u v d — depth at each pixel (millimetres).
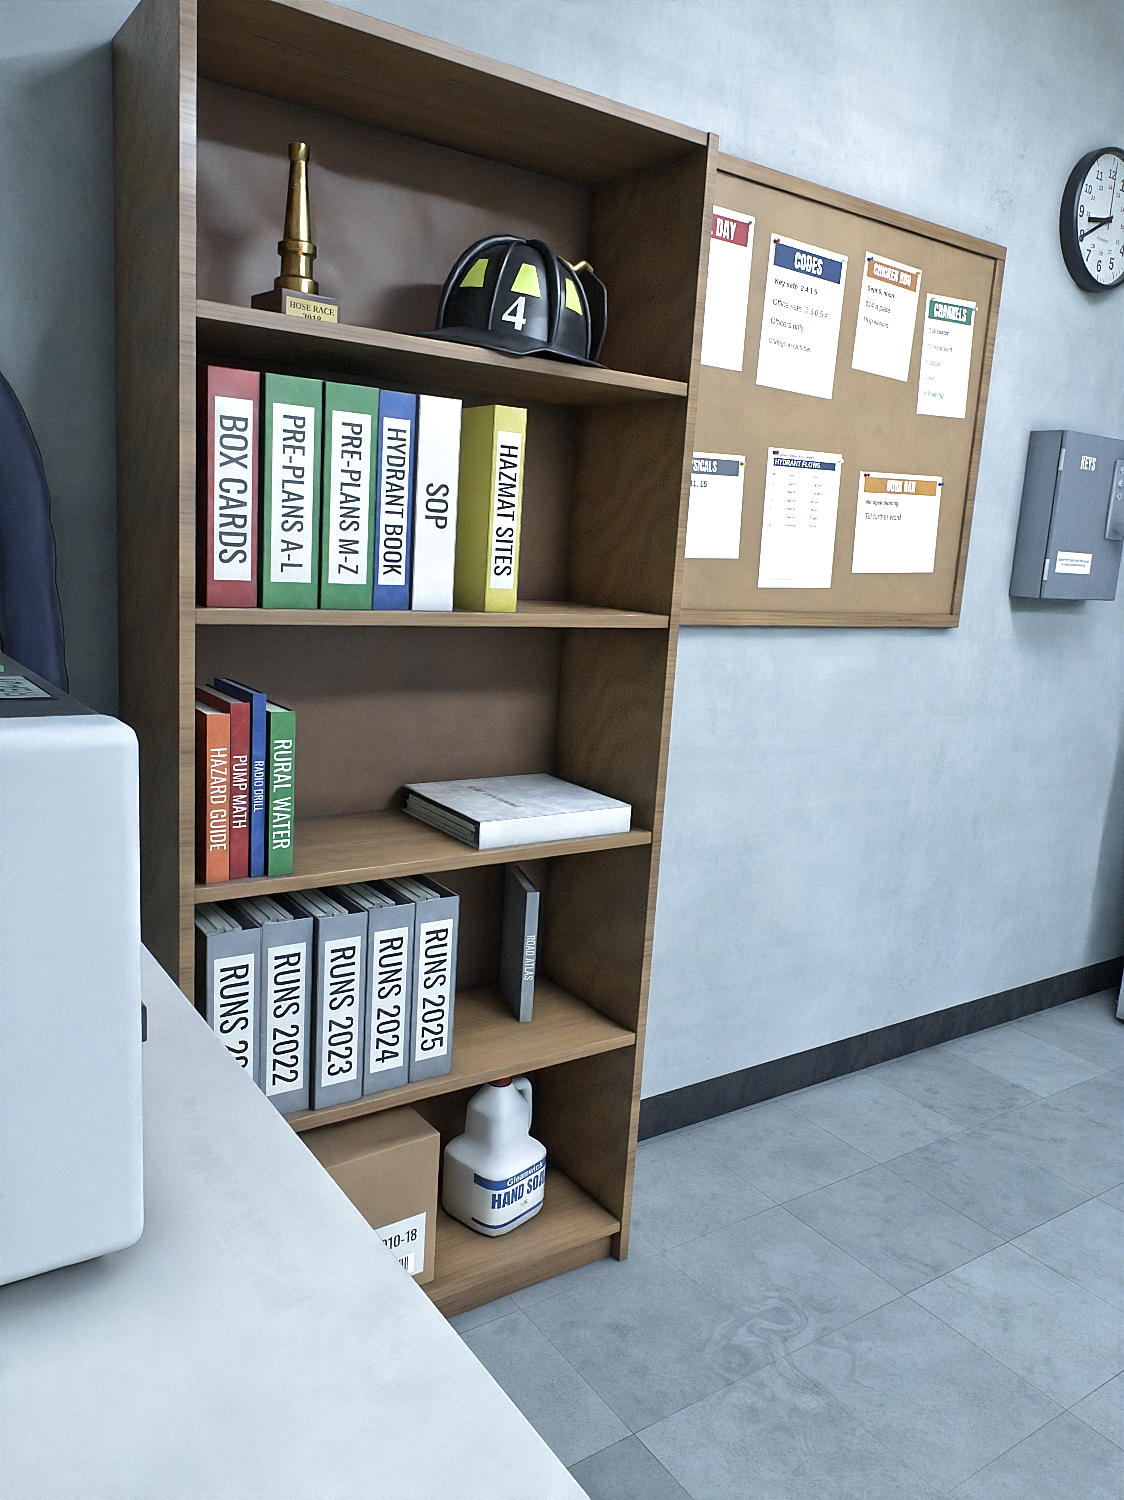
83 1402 471
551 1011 1989
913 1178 2332
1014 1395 1739
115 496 1569
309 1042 1589
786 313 2190
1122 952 3470
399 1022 1664
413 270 1746
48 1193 519
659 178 1754
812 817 2531
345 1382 491
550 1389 1692
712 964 2435
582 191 1889
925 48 2286
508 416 1575
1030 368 2674
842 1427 1653
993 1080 2798
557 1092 2135
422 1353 511
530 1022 1939
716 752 2322
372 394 1455
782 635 2368
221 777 1436
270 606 1429
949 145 2378
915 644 2623
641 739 1866
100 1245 537
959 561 2627
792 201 2147
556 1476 448
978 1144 2485
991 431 2635
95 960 513
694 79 1984
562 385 1691
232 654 1697
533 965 1922
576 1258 1971
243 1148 668
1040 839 3085
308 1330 521
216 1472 440
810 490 2315
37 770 485
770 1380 1738
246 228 1593
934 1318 1904
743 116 2059
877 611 2507
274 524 1412
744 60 2037
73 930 505
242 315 1330
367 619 1495
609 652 1926
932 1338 1855
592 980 2020
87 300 1503
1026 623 2858
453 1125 2104
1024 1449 1633
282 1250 577
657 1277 1966
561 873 2084
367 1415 473
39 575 1426
